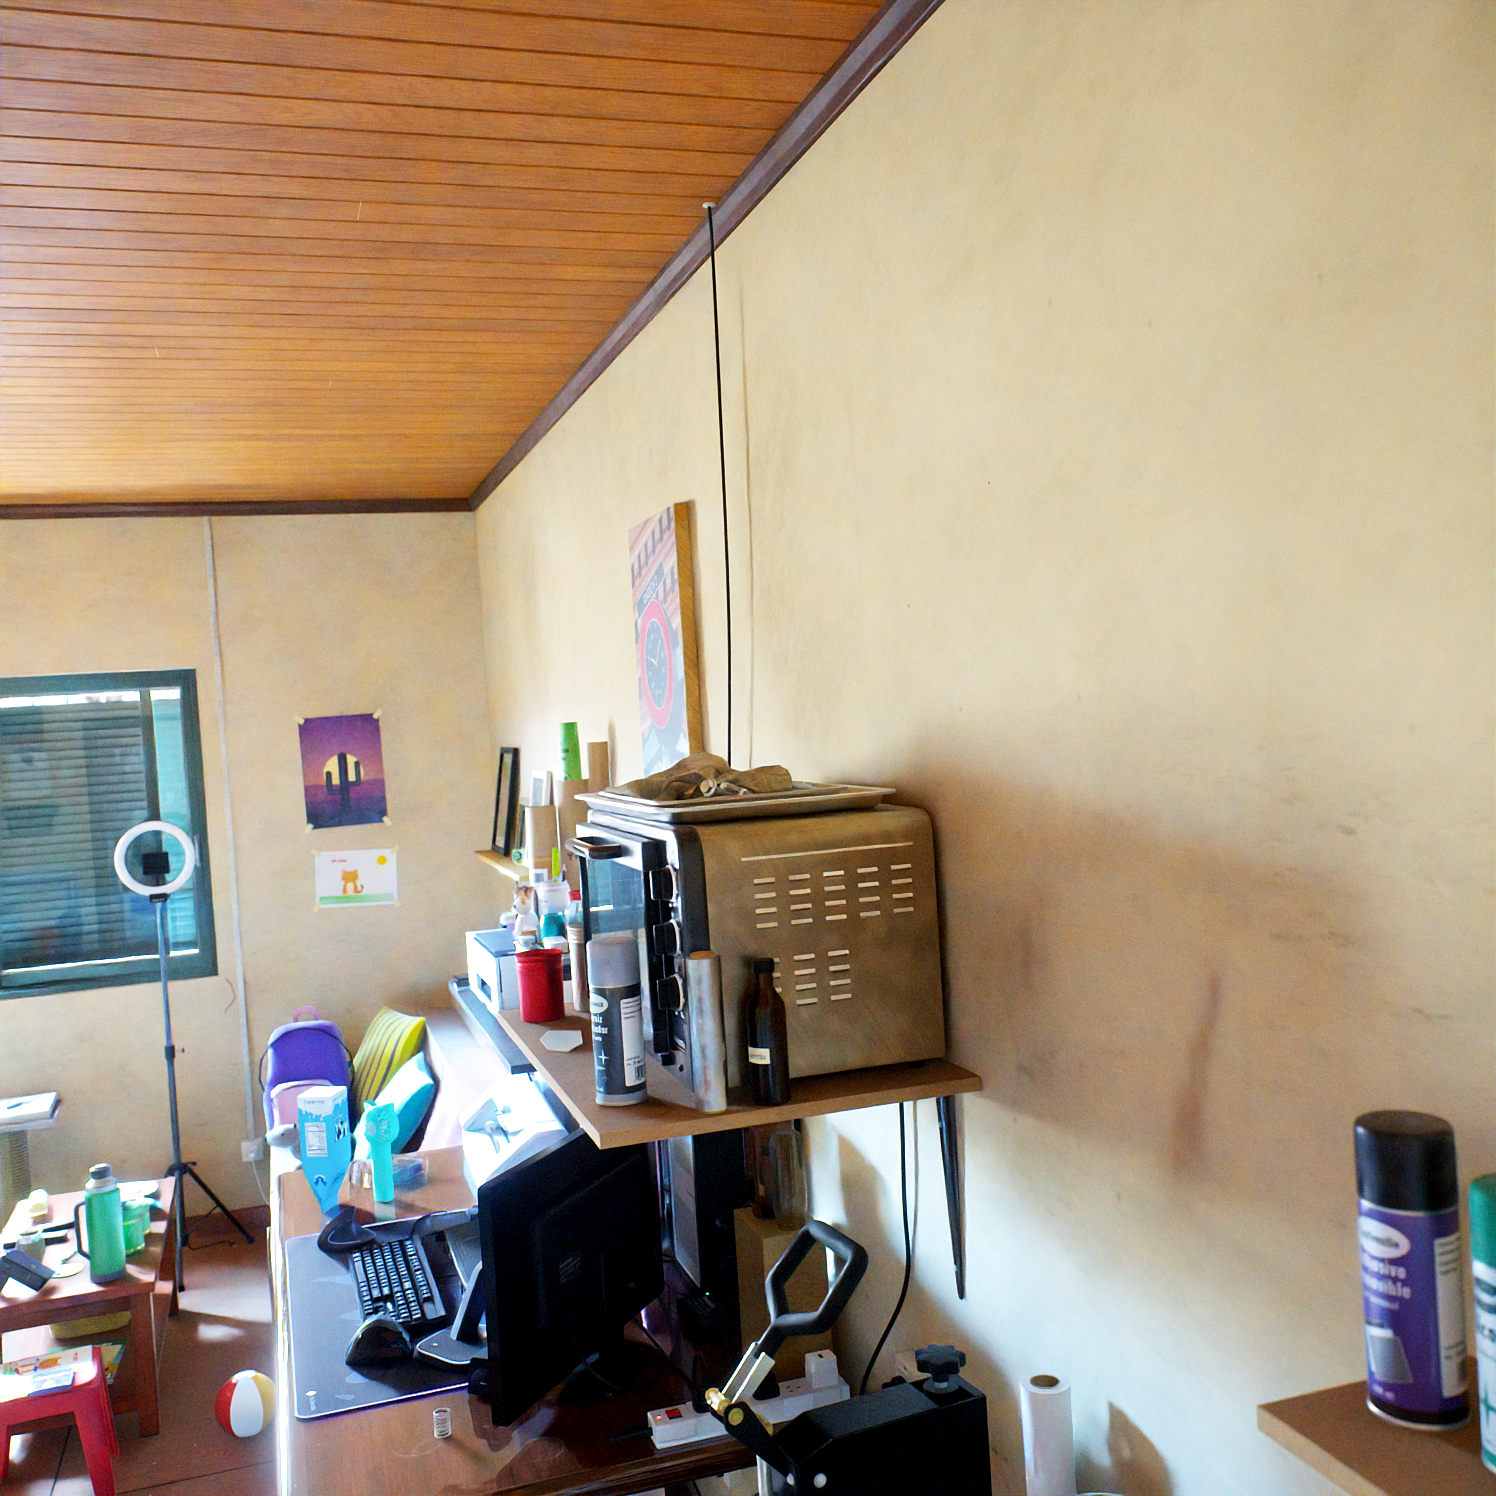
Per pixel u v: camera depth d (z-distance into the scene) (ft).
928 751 6.294
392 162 7.396
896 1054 6.104
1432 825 3.590
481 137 7.163
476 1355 7.675
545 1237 7.326
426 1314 8.610
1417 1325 3.234
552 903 10.190
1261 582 4.134
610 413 11.356
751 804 6.068
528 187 7.855
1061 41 4.929
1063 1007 5.354
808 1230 5.680
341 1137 10.798
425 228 8.403
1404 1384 3.254
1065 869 5.272
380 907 18.340
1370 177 3.642
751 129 7.255
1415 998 3.684
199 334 10.322
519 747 16.602
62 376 11.266
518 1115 11.169
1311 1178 4.110
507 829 16.611
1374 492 3.699
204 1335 14.846
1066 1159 5.411
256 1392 12.542
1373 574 3.721
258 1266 16.662
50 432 13.236
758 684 8.401
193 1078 17.694
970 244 5.628
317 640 18.075
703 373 8.993
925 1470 5.556
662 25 6.113
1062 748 5.230
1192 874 4.543
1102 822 5.014
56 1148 17.244
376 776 18.300
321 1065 16.130
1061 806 5.266
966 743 5.945
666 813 6.042
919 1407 5.596
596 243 8.855
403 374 11.847
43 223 7.969
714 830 5.905
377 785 18.305
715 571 9.036
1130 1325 5.069
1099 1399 5.304
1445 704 3.525
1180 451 4.451
